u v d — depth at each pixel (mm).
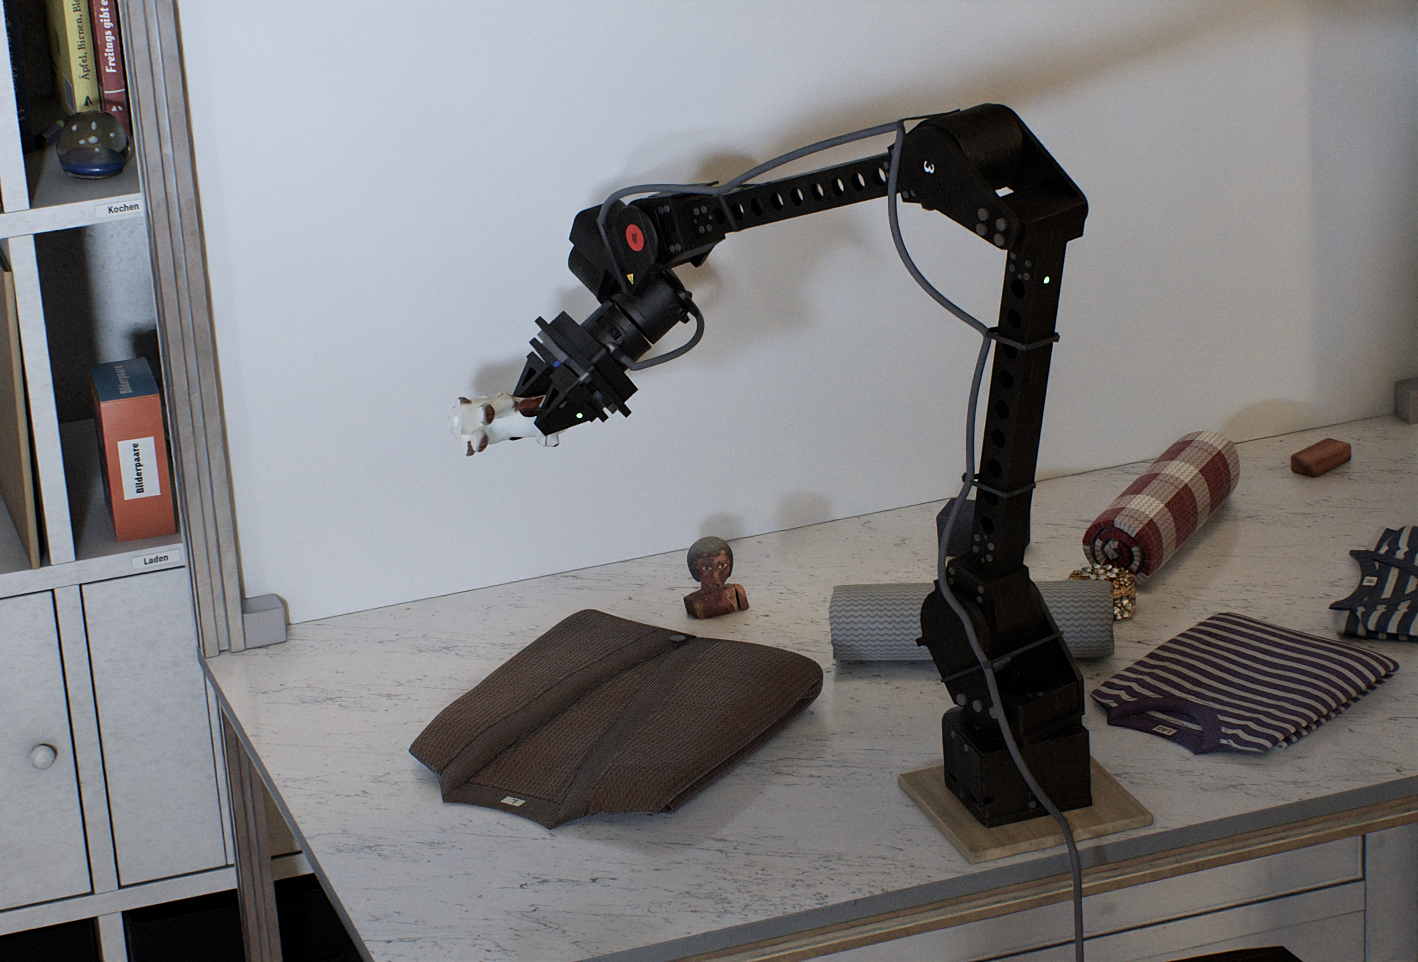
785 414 3849
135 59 3479
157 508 3893
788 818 3312
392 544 3757
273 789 3445
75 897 3978
